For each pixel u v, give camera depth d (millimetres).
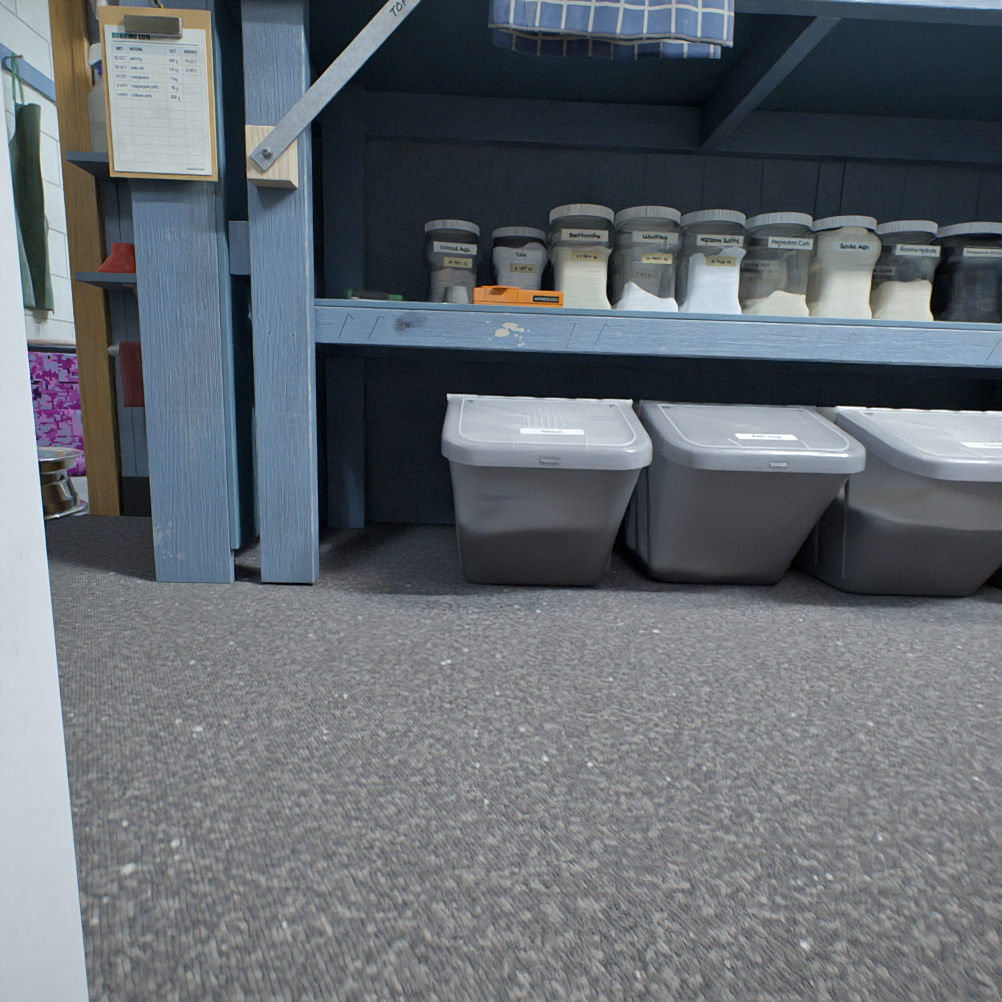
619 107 1437
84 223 1470
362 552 1314
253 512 1141
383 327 1043
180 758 569
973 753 619
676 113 1443
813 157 1484
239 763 564
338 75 903
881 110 1434
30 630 223
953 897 435
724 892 433
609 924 404
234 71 1004
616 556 1349
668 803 527
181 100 926
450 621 932
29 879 226
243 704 669
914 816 521
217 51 939
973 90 1331
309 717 647
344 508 1538
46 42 2822
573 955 381
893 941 398
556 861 457
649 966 375
